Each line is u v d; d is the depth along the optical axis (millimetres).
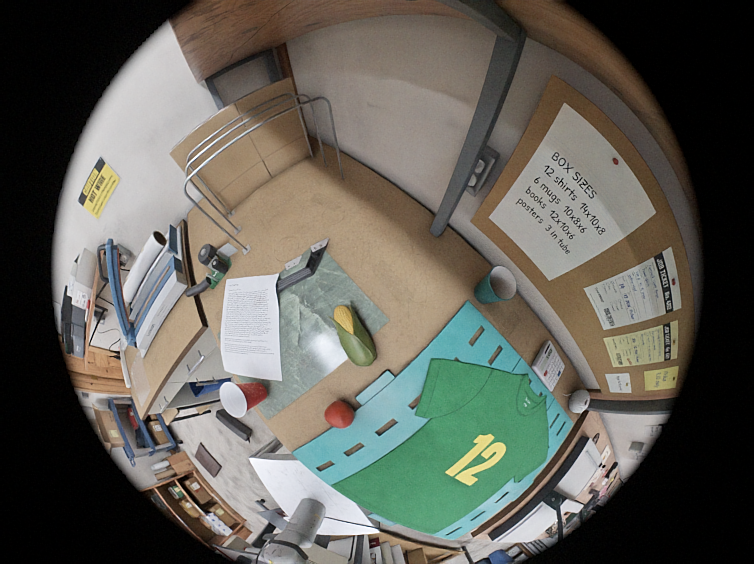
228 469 637
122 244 277
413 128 366
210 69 136
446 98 246
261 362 365
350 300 428
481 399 321
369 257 472
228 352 367
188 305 412
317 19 97
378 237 494
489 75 118
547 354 342
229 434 838
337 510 233
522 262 332
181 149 246
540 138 150
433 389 338
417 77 241
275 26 74
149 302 335
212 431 807
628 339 112
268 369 360
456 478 232
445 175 409
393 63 237
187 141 247
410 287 443
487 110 165
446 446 279
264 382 347
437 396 332
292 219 522
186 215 587
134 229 327
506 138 225
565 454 180
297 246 486
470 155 247
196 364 431
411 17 111
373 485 236
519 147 189
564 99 77
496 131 230
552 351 344
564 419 249
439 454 271
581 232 175
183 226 548
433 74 215
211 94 282
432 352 374
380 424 313
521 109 161
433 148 373
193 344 388
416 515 176
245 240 499
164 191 405
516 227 296
